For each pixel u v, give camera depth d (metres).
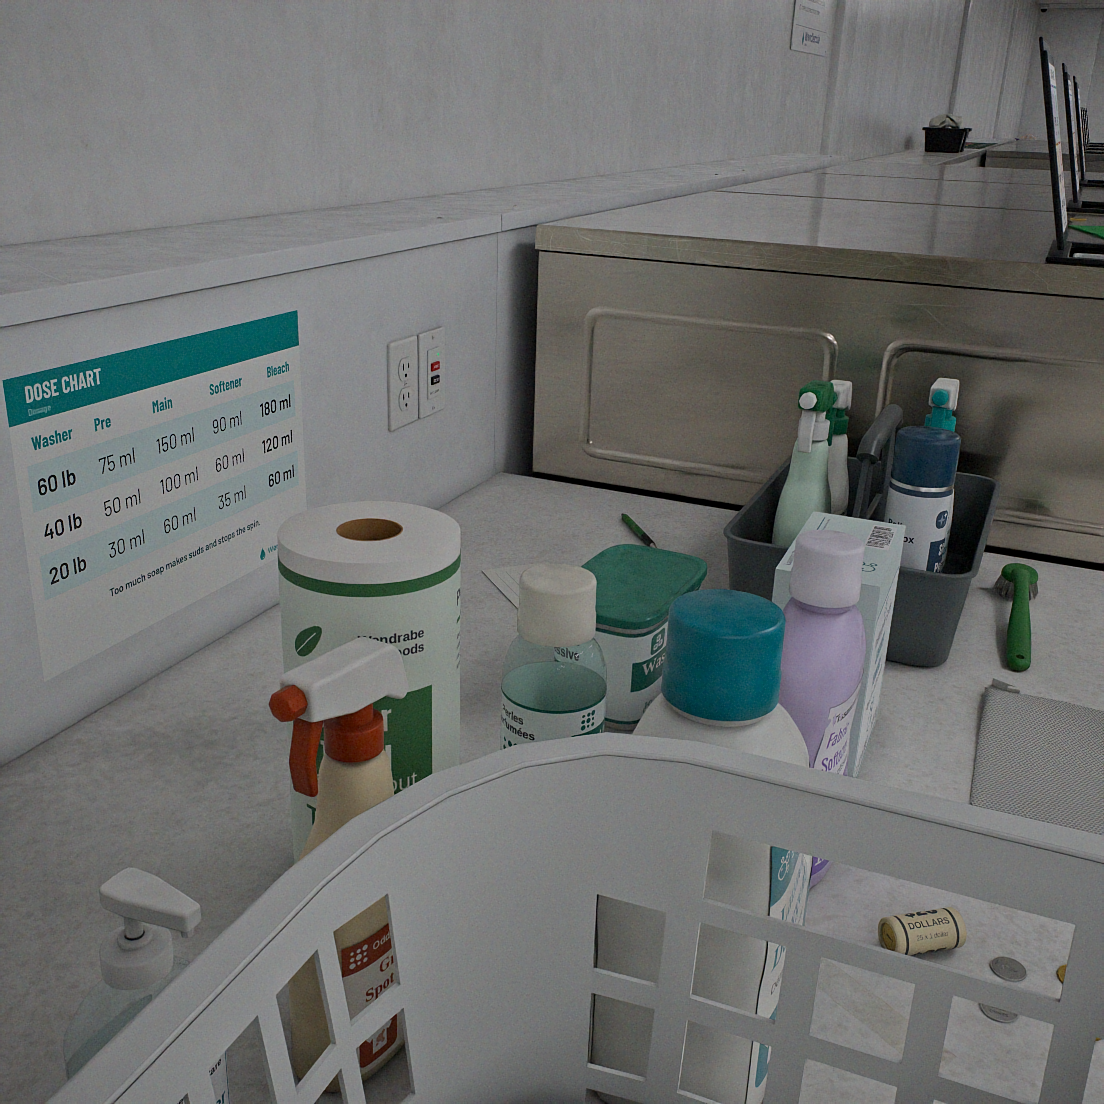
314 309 1.318
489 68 2.049
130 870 0.566
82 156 1.260
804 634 0.826
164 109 1.358
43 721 1.050
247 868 0.893
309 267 1.285
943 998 0.492
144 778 1.003
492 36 2.040
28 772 1.006
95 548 1.070
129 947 0.562
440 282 1.571
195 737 1.068
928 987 0.494
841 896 0.886
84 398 1.026
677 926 0.532
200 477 1.187
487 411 1.772
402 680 0.670
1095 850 0.463
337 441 1.407
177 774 1.010
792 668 0.823
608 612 1.067
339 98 1.663
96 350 1.030
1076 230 1.883
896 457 1.232
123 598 1.115
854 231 1.763
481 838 0.522
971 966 0.820
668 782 0.521
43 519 1.008
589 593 0.899
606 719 1.104
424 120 1.882
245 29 1.461
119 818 0.948
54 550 1.025
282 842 0.925
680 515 1.684
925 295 1.529
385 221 1.536
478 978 0.536
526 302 1.832
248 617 1.304
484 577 1.443
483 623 1.318
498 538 1.572
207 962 0.418
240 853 0.910
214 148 1.446
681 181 2.485
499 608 1.358
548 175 2.349
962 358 1.536
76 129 1.247
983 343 1.520
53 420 0.999
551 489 1.775
